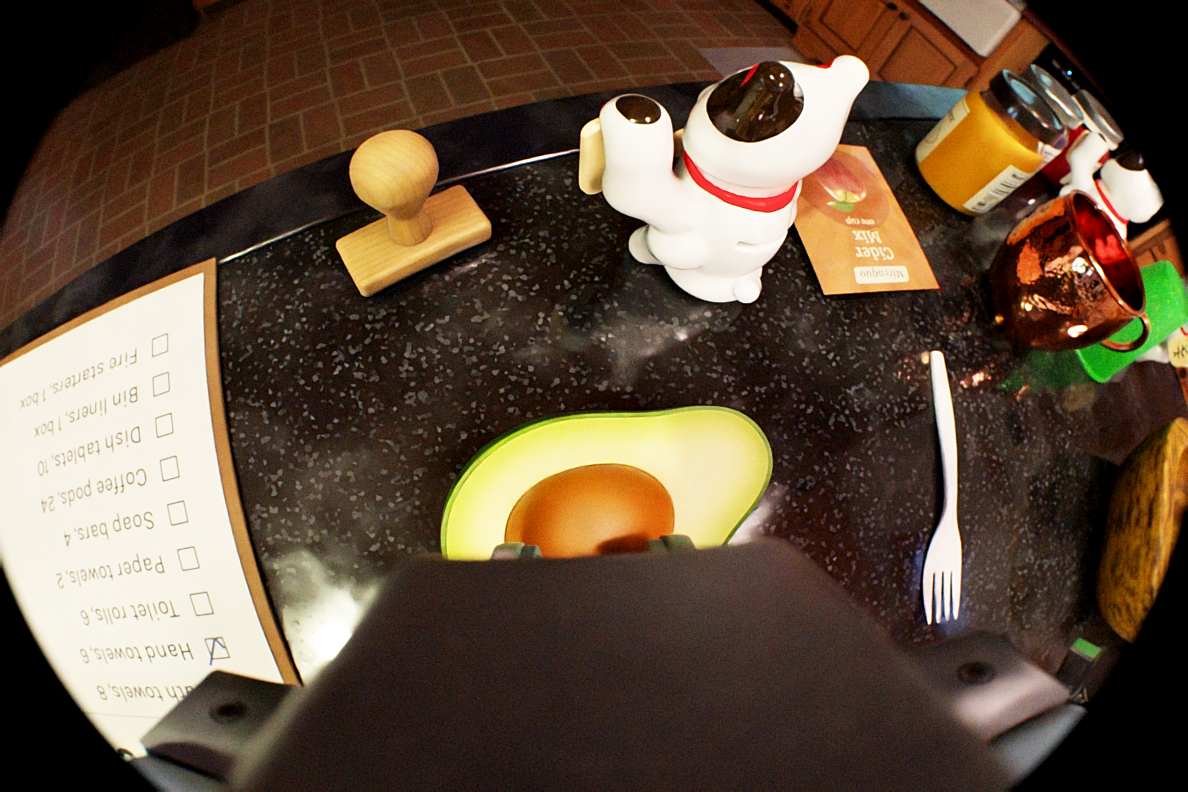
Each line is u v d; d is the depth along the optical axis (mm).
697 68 1582
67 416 179
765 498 216
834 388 235
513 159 250
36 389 178
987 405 246
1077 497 239
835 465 224
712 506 164
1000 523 226
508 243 236
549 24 1581
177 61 1406
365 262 207
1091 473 246
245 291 214
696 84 286
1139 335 200
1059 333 212
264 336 210
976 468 234
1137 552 178
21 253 1085
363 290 209
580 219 244
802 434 226
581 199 247
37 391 178
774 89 120
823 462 224
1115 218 245
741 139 141
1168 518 165
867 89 316
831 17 1453
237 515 184
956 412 241
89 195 1184
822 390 234
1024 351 263
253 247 222
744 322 238
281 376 206
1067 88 791
